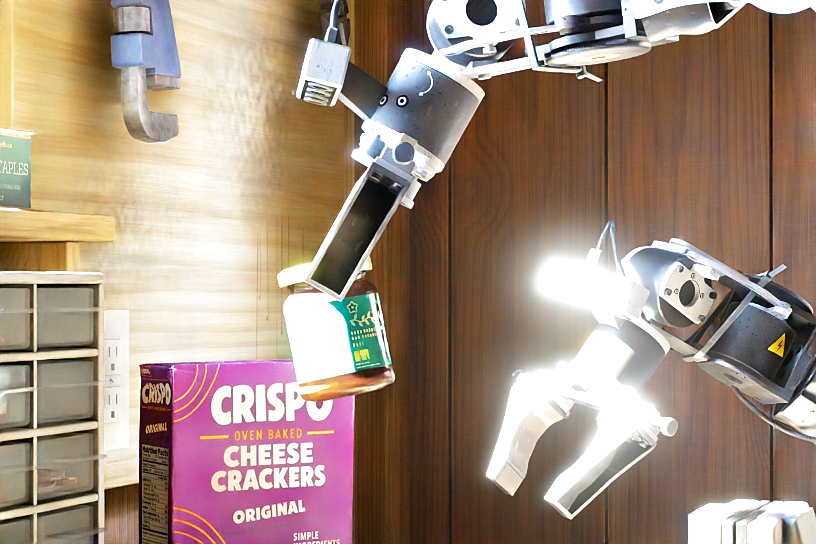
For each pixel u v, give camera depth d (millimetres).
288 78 2153
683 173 2338
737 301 1621
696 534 1309
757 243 2310
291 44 2161
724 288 2322
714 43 2327
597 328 1565
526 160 2400
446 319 2433
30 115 1652
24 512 1337
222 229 1997
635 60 2358
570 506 1519
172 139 1895
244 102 2047
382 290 2374
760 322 1569
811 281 2290
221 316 1995
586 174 2376
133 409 1820
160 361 1870
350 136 2388
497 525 2410
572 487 1516
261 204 2086
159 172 1869
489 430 2414
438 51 1292
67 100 1709
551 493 1506
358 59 2385
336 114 2282
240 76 2038
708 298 1578
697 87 2333
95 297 1435
